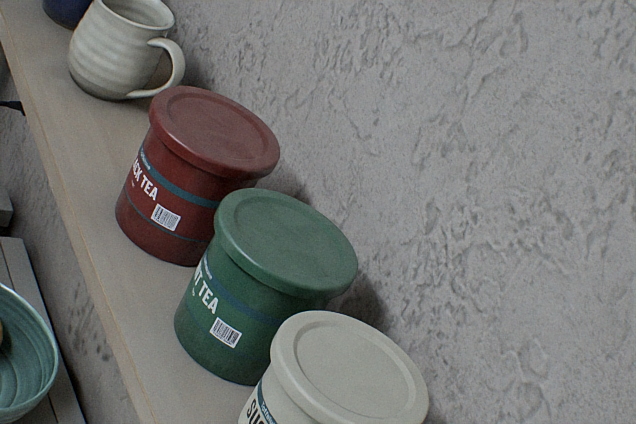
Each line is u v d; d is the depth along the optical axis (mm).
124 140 1121
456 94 929
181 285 979
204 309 890
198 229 979
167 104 971
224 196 965
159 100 970
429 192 944
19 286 1532
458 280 905
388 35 1009
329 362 793
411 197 962
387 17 1012
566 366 804
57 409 1385
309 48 1106
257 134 1006
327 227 931
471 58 918
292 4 1138
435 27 958
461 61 928
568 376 801
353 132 1036
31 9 1248
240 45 1211
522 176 860
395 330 961
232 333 882
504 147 878
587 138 810
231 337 884
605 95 799
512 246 861
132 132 1139
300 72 1114
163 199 964
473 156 906
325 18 1089
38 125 1079
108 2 1168
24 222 1663
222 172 939
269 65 1161
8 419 1255
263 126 1017
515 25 880
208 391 887
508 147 875
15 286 1528
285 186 1115
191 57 1295
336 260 902
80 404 1447
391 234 978
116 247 979
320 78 1086
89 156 1070
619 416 759
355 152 1030
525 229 852
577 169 815
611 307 776
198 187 953
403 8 995
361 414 762
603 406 771
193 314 901
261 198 921
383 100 1005
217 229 869
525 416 831
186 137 941
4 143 1770
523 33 872
